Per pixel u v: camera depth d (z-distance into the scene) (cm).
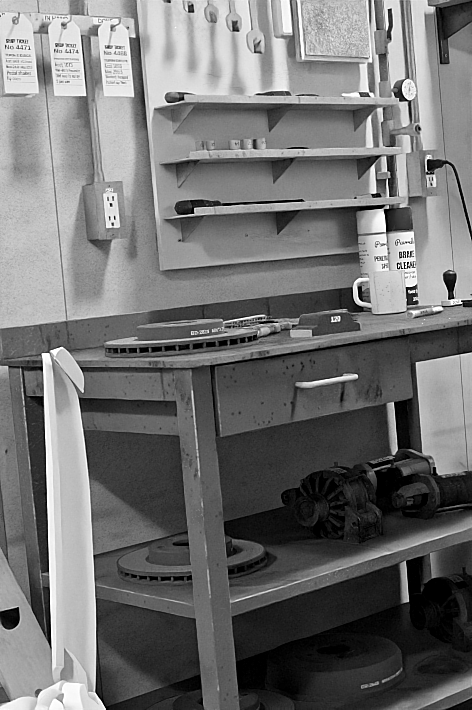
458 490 287.3
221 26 304.4
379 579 342.5
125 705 280.7
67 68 272.6
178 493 299.9
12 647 216.1
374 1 337.2
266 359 236.6
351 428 335.9
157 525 296.0
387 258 326.0
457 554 362.6
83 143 283.4
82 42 281.6
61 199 279.8
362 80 334.4
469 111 366.3
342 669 273.2
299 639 296.8
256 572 252.1
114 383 242.8
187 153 297.9
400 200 327.8
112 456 288.2
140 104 293.2
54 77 270.5
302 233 320.8
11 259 271.9
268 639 317.5
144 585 249.3
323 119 325.5
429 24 355.6
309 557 260.6
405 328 258.6
